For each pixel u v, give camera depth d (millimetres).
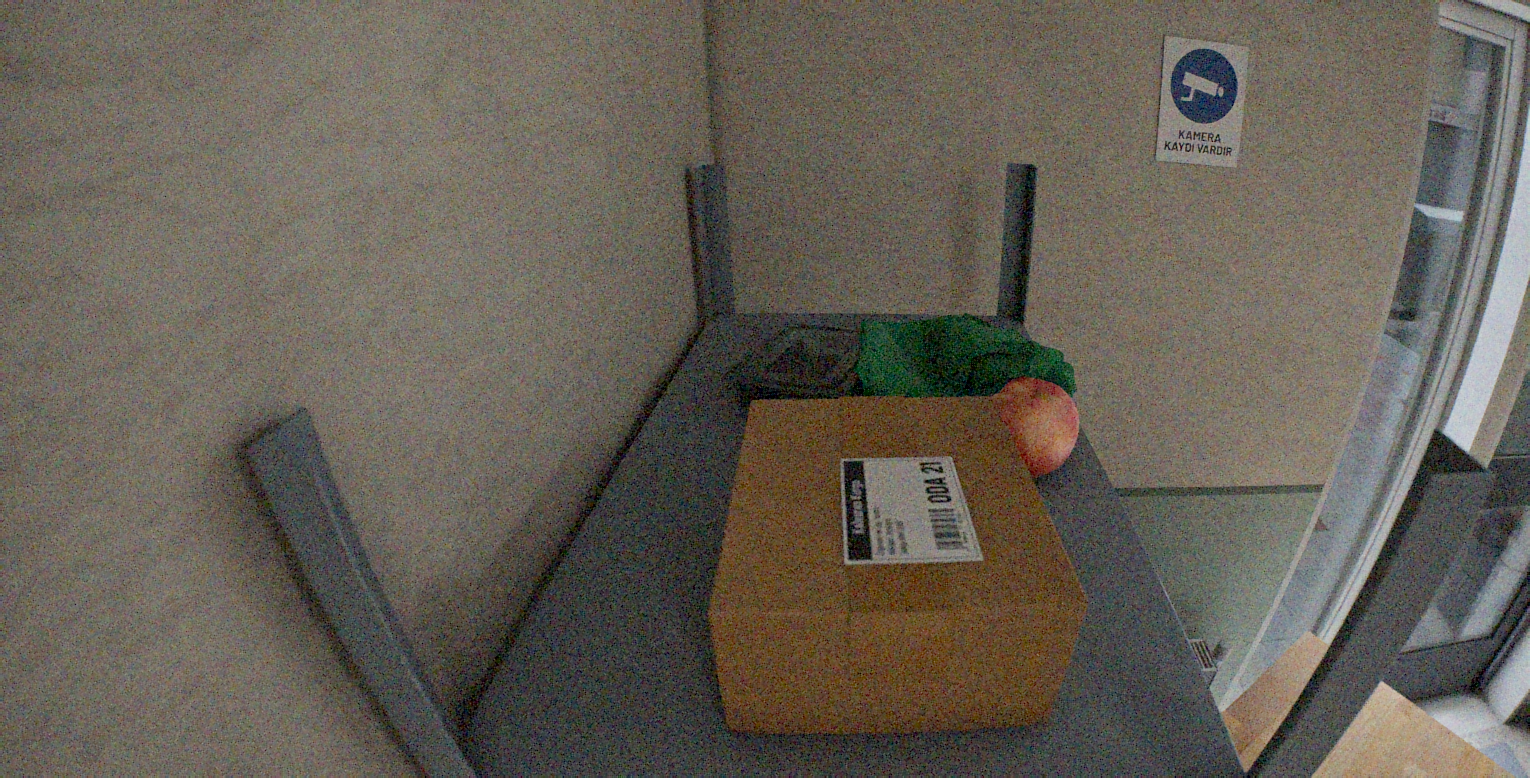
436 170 341
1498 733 1449
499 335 423
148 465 173
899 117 957
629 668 385
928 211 1018
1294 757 221
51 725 120
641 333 711
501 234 418
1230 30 816
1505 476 1263
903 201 1015
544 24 447
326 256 262
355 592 232
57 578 133
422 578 336
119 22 140
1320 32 785
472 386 392
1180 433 1134
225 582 204
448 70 340
